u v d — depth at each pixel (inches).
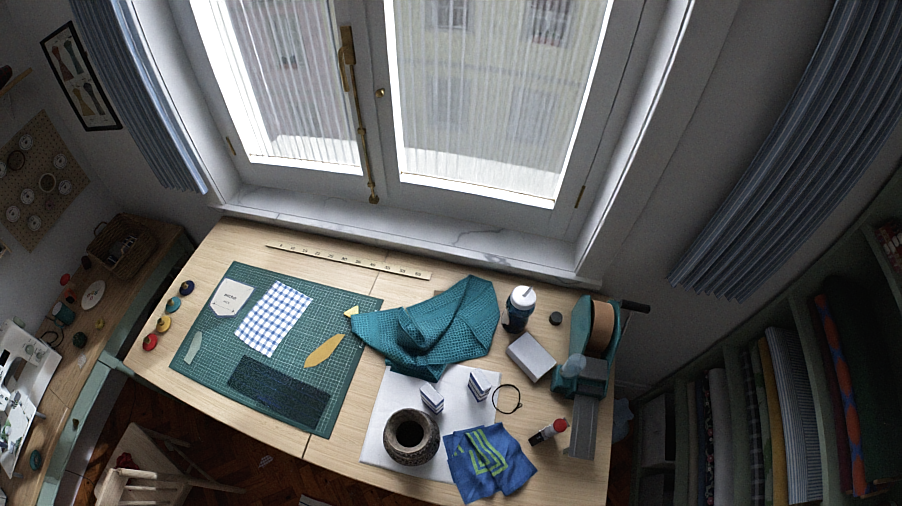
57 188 40.82
